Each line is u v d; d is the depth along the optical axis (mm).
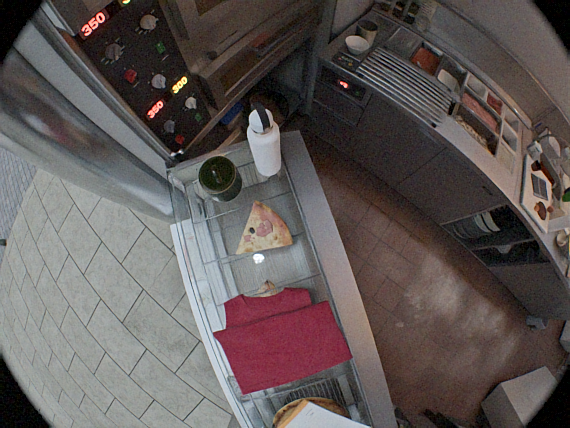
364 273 1690
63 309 1548
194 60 635
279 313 607
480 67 1036
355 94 1132
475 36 884
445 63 1131
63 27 144
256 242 647
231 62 728
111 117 439
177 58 569
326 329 599
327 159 1880
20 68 168
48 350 1412
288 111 1656
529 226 874
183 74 635
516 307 1588
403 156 1316
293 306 612
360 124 1339
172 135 783
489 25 768
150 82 548
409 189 1555
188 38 515
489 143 1030
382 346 1566
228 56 705
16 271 1583
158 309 1608
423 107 957
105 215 1761
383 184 1842
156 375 1479
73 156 405
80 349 1470
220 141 1634
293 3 790
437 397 1433
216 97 797
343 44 1060
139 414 1364
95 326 1540
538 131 986
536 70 719
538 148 870
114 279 1645
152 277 1661
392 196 1820
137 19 369
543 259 957
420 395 1449
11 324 1400
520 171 926
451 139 947
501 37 767
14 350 1305
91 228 1734
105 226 1740
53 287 1589
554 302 1017
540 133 980
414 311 1622
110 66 401
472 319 1589
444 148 1041
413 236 1751
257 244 645
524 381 1158
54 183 1828
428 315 1612
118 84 458
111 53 367
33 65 193
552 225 804
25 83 195
